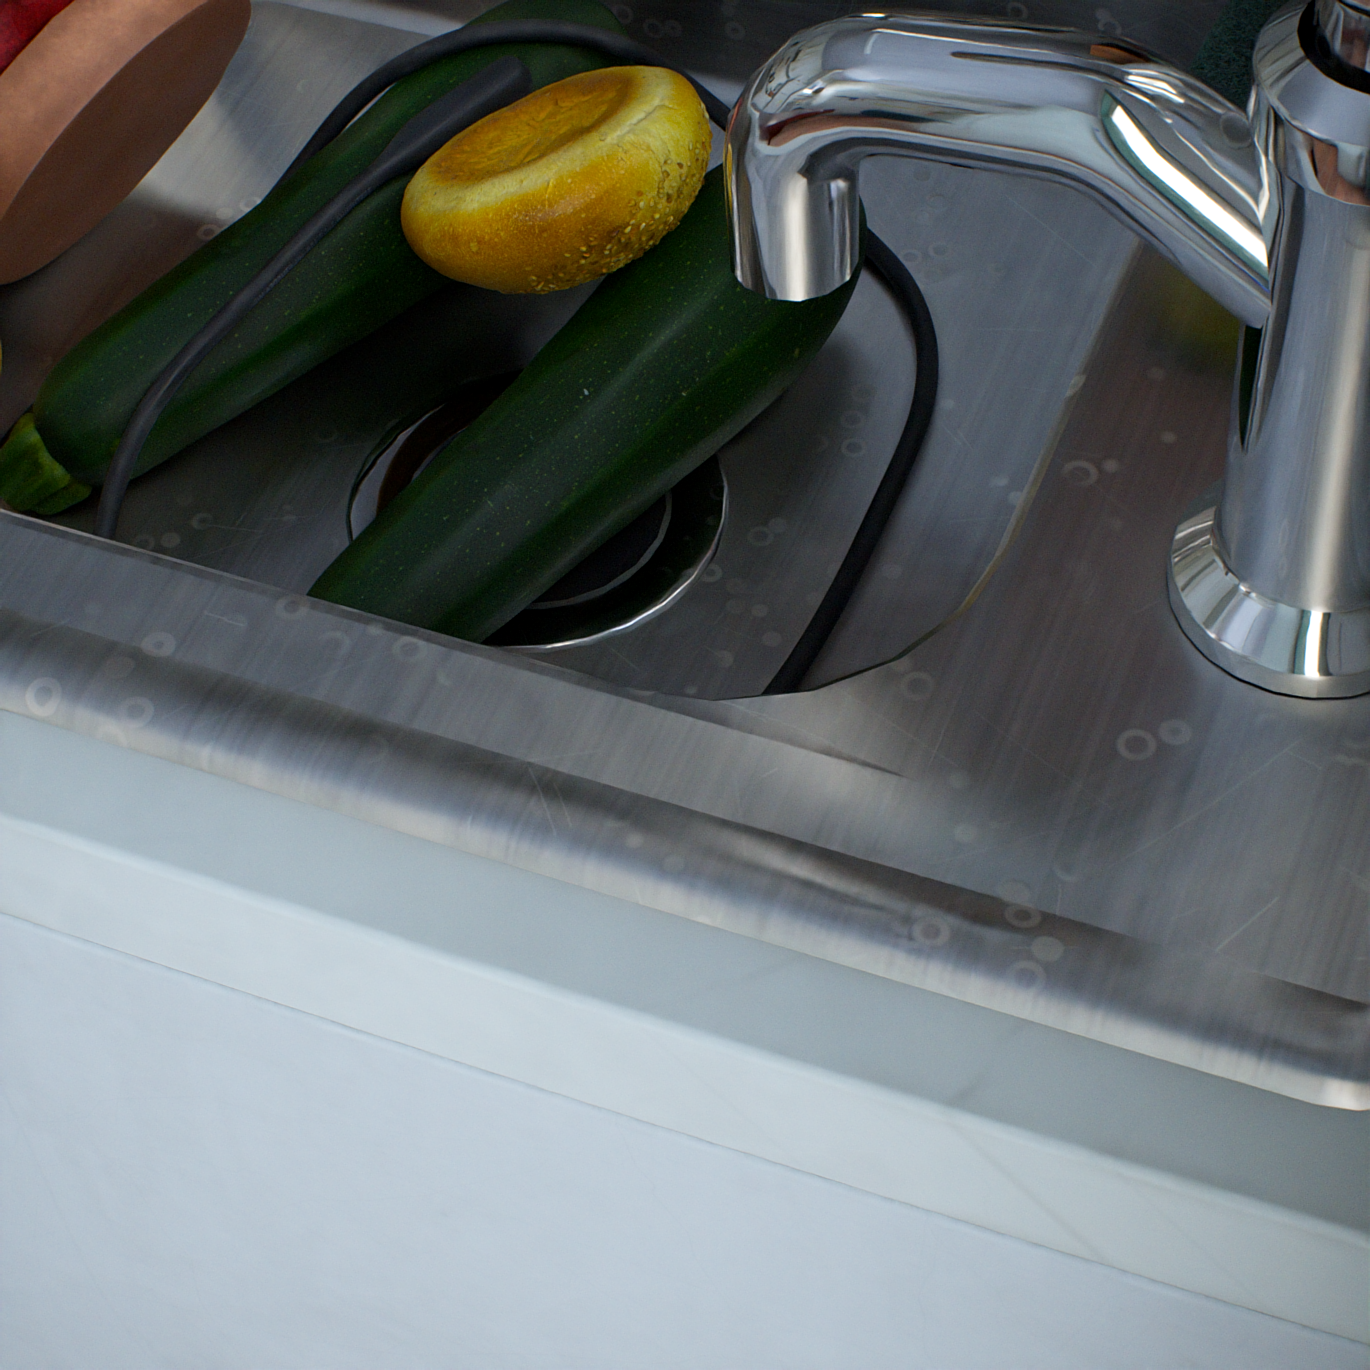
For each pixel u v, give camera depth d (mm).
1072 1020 493
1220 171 476
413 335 837
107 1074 582
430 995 517
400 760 527
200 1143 588
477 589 742
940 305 835
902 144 491
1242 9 588
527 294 844
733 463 804
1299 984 494
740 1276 547
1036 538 553
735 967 504
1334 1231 471
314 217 795
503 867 518
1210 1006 491
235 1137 581
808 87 493
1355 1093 482
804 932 504
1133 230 488
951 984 498
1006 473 798
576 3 841
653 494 775
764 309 780
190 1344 659
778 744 528
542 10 836
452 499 745
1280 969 496
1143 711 529
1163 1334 509
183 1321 652
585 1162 538
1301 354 484
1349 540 511
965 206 858
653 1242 550
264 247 798
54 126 778
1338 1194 474
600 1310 577
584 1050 511
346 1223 589
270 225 801
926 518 789
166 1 789
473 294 845
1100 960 497
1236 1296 493
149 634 548
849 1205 516
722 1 873
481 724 533
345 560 744
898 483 791
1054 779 521
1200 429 567
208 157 884
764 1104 503
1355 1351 492
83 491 798
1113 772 521
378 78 830
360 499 799
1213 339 581
